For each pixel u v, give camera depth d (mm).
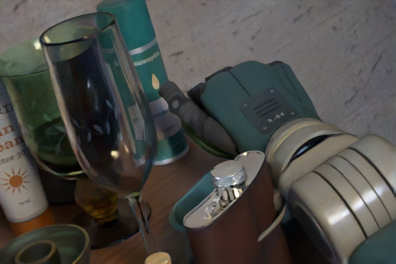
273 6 1126
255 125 628
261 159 569
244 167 565
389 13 1315
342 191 522
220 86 664
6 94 710
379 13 1296
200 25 1042
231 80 665
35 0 872
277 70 674
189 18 1024
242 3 1087
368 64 1297
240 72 670
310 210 524
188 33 1030
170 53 1012
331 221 516
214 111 659
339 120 1271
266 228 564
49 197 807
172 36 1010
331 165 541
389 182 522
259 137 622
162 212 738
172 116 807
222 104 654
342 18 1234
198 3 1031
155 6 984
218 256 523
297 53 1176
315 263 616
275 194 582
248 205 541
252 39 1108
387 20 1314
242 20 1089
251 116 636
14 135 718
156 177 799
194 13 1029
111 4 760
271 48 1139
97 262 692
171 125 808
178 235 698
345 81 1263
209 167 790
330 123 1255
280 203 583
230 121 646
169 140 811
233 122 644
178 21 1013
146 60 774
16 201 726
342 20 1235
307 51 1190
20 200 726
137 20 759
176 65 1022
